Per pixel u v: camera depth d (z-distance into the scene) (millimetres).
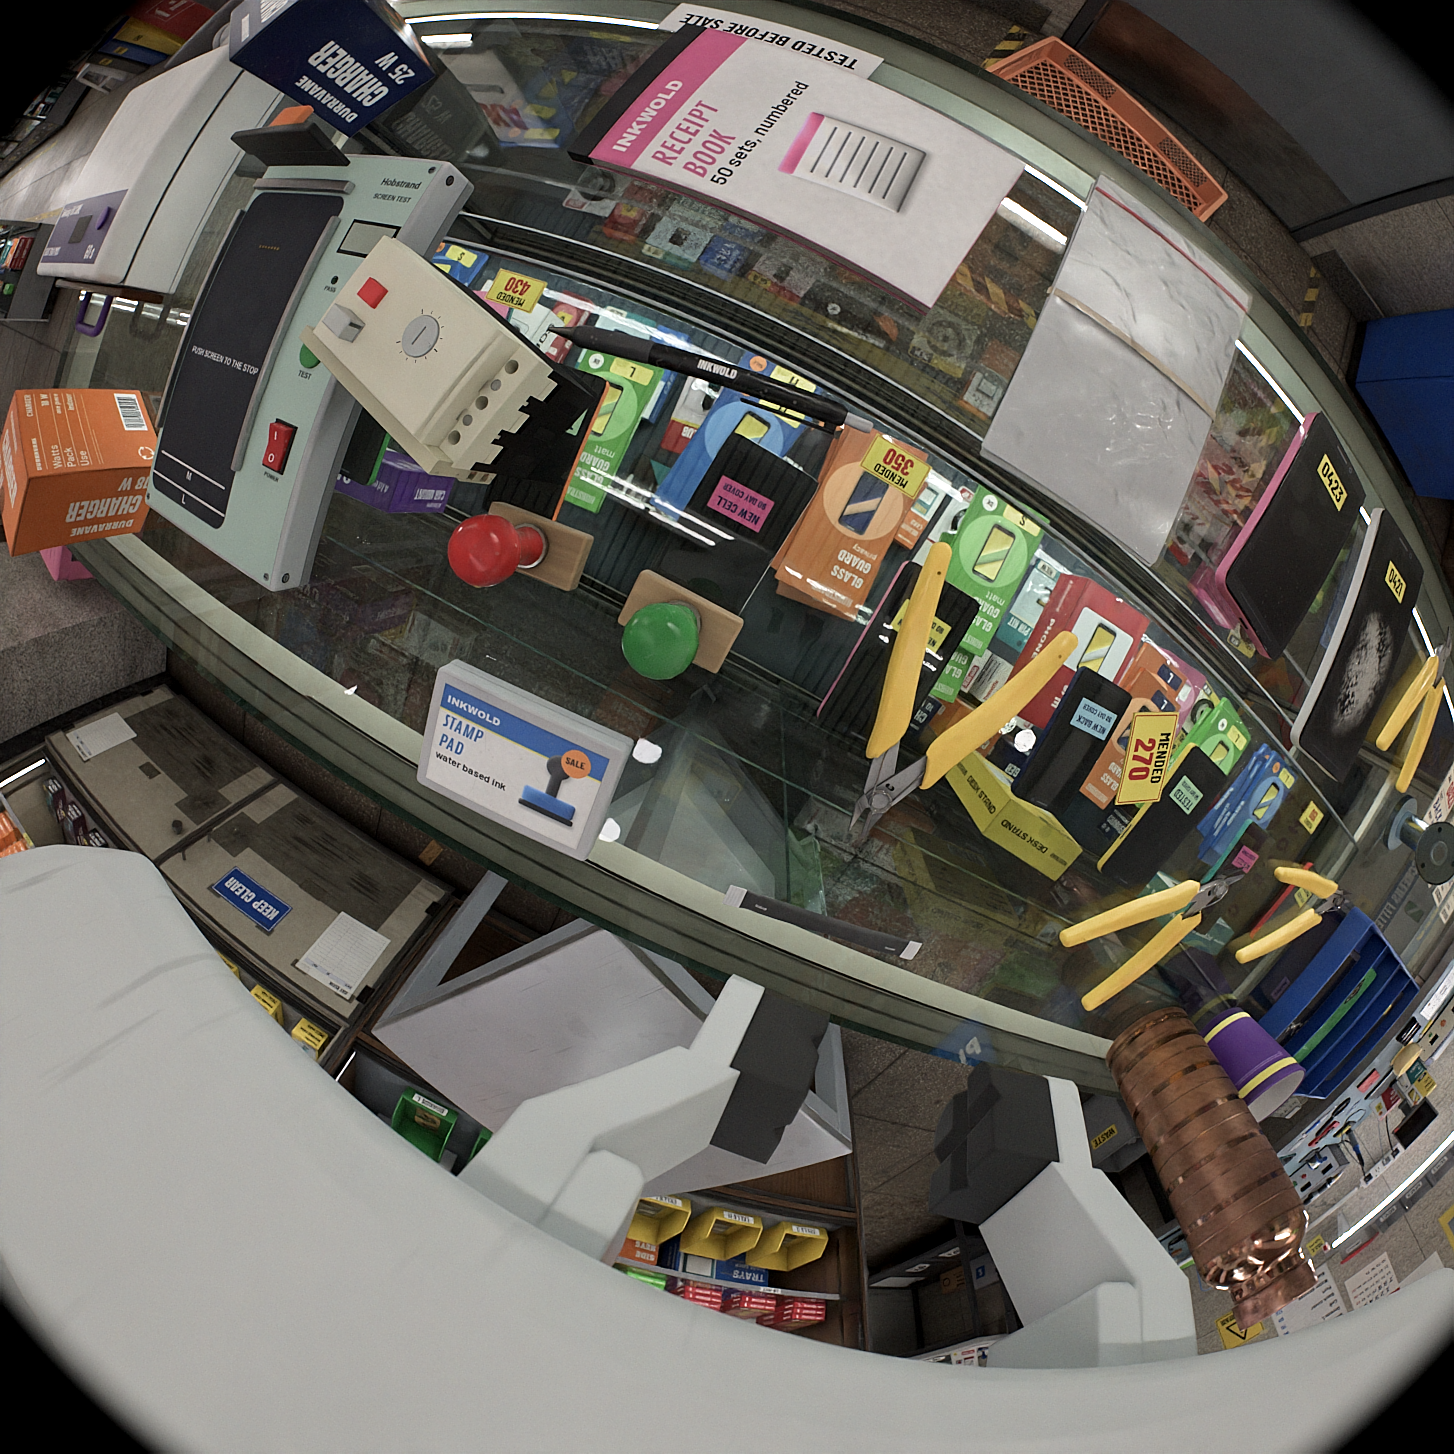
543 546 207
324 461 196
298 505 194
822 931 274
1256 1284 103
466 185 158
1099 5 361
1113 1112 1567
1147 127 623
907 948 279
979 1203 51
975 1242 1944
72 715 881
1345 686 209
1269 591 199
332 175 134
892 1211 2070
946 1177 55
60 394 122
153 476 183
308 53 70
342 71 95
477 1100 567
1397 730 212
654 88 142
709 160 157
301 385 172
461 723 234
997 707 226
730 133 151
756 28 130
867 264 171
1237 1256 124
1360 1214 590
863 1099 1702
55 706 819
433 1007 506
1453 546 847
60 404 123
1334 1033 310
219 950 835
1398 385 609
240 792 1170
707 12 125
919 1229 2173
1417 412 606
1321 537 185
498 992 486
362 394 140
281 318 156
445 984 546
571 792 242
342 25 66
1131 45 442
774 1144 57
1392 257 406
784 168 157
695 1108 52
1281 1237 113
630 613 218
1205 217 677
